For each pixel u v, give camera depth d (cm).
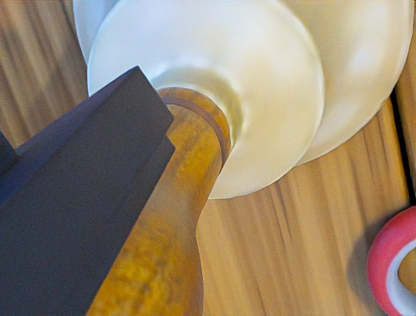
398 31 17.7
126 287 7.0
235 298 22.6
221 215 21.5
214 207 21.4
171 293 7.5
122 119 5.3
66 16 19.7
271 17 13.3
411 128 19.5
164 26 13.4
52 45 20.1
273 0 13.4
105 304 6.7
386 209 20.6
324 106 14.3
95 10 17.9
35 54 20.3
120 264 7.2
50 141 5.1
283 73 13.5
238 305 22.7
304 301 22.3
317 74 13.8
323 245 21.4
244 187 14.8
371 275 20.4
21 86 20.8
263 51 13.3
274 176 14.6
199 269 8.6
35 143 5.8
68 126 5.2
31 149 5.5
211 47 13.2
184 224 8.9
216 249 22.0
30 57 20.4
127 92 5.6
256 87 13.4
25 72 20.6
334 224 21.0
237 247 21.8
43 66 20.4
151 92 6.1
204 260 22.2
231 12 13.2
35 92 20.8
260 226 21.4
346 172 20.3
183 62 13.1
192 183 10.4
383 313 22.0
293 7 13.7
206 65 13.1
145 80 6.1
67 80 20.5
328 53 14.6
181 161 10.5
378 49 17.5
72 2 19.5
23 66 20.5
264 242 21.6
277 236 21.5
